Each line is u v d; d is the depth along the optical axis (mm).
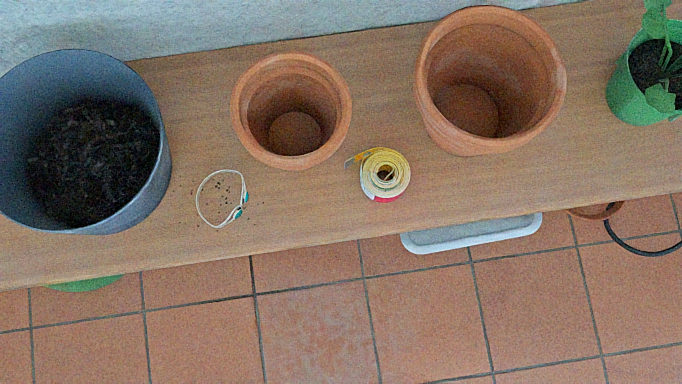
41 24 639
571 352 1226
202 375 1204
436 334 1228
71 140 683
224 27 698
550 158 719
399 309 1236
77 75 659
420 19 749
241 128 614
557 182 714
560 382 1214
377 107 728
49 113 690
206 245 692
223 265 1247
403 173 692
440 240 1260
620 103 701
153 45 713
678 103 667
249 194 704
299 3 674
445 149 700
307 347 1218
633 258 1266
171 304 1229
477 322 1234
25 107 659
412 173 713
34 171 680
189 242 692
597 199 711
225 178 707
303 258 1253
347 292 1241
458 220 703
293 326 1226
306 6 682
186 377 1202
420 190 709
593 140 725
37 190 676
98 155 685
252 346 1216
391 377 1210
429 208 705
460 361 1219
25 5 603
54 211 677
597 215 1266
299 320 1228
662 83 669
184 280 1239
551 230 1274
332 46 742
